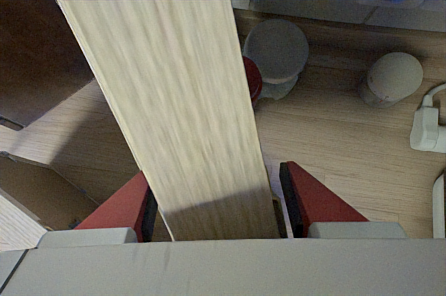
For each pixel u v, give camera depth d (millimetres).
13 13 354
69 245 79
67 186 468
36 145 520
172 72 56
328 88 545
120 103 54
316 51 555
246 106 64
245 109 64
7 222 281
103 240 80
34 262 58
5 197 286
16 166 390
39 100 490
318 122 536
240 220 77
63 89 505
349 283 54
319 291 53
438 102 545
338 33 518
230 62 59
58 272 57
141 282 55
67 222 333
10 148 519
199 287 54
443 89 548
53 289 54
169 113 58
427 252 58
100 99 534
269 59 457
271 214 80
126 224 87
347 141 532
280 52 458
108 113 531
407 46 532
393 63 487
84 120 528
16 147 519
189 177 66
